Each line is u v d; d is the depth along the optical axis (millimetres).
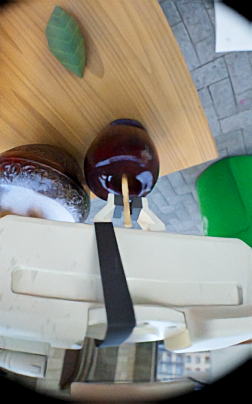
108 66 185
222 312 97
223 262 127
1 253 108
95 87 203
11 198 192
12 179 187
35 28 161
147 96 204
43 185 192
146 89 199
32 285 101
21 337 85
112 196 175
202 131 228
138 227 2057
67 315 90
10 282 97
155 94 202
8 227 123
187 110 210
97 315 88
